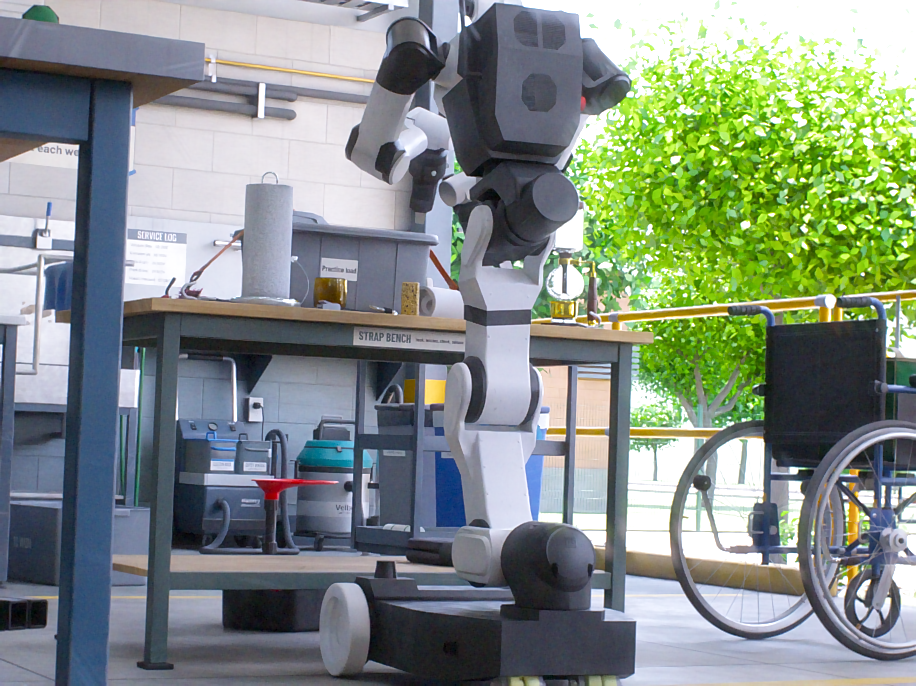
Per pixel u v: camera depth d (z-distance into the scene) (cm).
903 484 513.8
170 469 432.1
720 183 1787.5
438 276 1000.8
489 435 423.2
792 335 543.8
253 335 442.8
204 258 961.2
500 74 411.7
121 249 184.8
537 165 417.2
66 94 183.1
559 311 495.3
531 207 403.4
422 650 399.5
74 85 183.5
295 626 525.8
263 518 912.7
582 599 391.2
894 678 461.8
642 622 596.8
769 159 1699.6
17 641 476.1
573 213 405.7
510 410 422.4
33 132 181.5
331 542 989.9
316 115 993.7
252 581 440.8
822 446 550.0
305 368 986.4
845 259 1627.2
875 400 511.5
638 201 1850.3
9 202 918.1
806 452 561.8
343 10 1011.5
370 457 954.3
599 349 485.9
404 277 495.5
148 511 674.1
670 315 834.4
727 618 548.6
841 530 567.9
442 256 1002.2
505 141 413.0
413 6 1030.7
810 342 536.4
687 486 543.1
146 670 426.2
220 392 964.6
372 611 425.0
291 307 443.8
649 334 488.9
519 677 386.3
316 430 957.6
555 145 416.8
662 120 1675.3
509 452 423.4
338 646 429.9
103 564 182.9
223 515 893.3
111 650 463.9
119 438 939.7
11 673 411.4
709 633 566.6
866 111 1664.2
